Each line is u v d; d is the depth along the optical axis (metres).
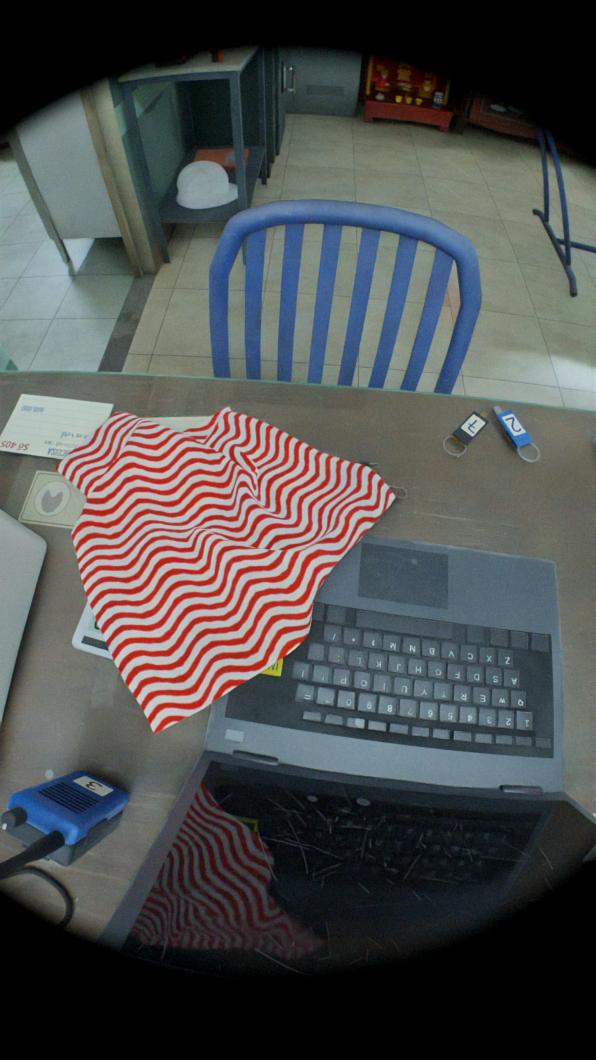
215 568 0.411
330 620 0.391
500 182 2.164
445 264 0.581
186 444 0.468
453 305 1.678
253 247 0.606
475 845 0.243
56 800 0.270
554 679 0.368
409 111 2.356
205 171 1.535
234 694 0.367
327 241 0.594
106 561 0.420
